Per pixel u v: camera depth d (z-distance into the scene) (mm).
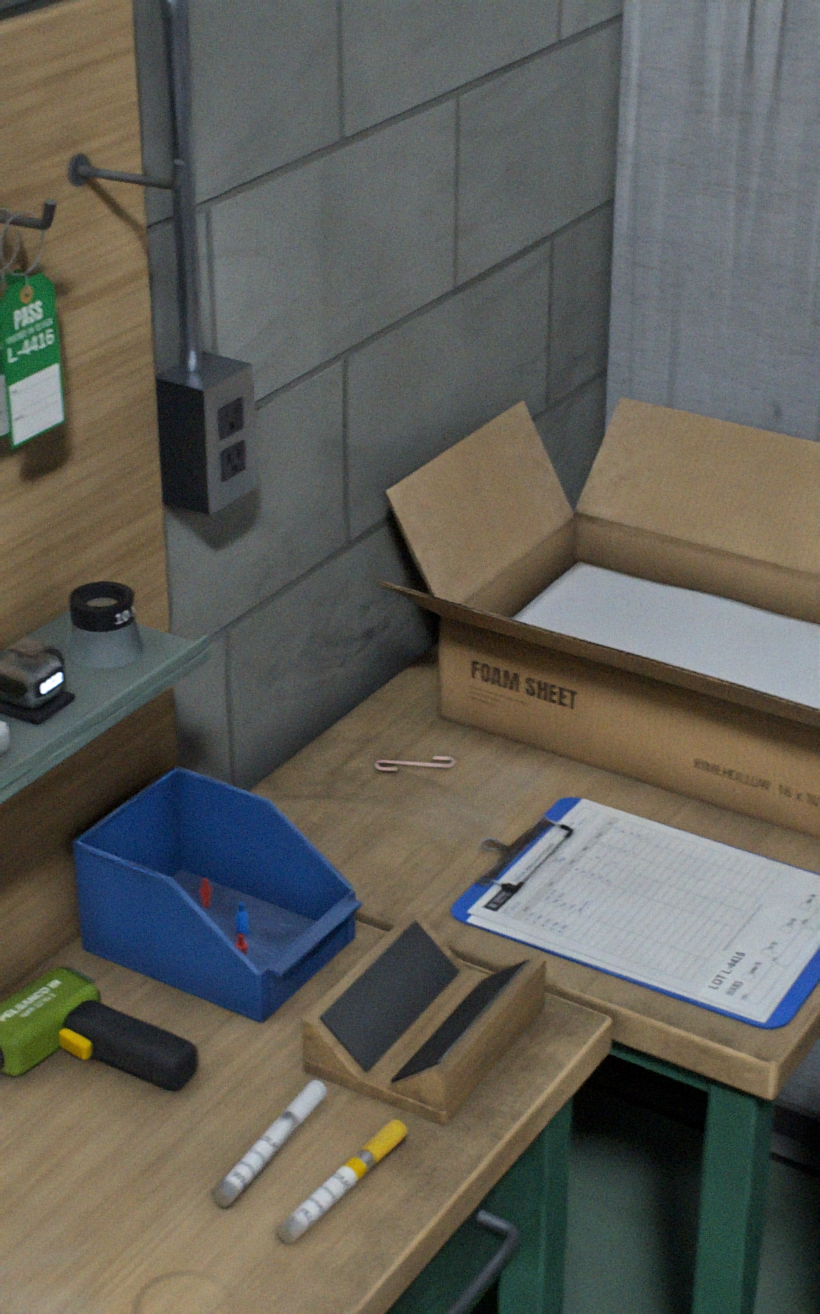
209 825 2028
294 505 2178
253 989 1874
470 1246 1831
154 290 1905
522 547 2381
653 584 2416
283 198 2031
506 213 2386
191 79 1875
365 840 2122
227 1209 1697
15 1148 1756
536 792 2193
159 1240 1669
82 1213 1694
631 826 2134
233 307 2008
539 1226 1950
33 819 1890
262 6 1932
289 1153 1749
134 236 1805
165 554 1955
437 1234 1696
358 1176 1712
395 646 2423
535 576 2416
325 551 2249
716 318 2588
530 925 1998
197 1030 1879
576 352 2611
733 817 2155
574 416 2649
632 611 2358
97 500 1852
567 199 2494
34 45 1651
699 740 2149
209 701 2139
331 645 2307
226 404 1938
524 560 2384
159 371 1940
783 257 2510
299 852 1980
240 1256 1655
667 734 2166
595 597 2387
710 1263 2000
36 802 1887
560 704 2222
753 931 1990
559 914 2012
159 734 2017
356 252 2157
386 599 2379
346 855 2100
